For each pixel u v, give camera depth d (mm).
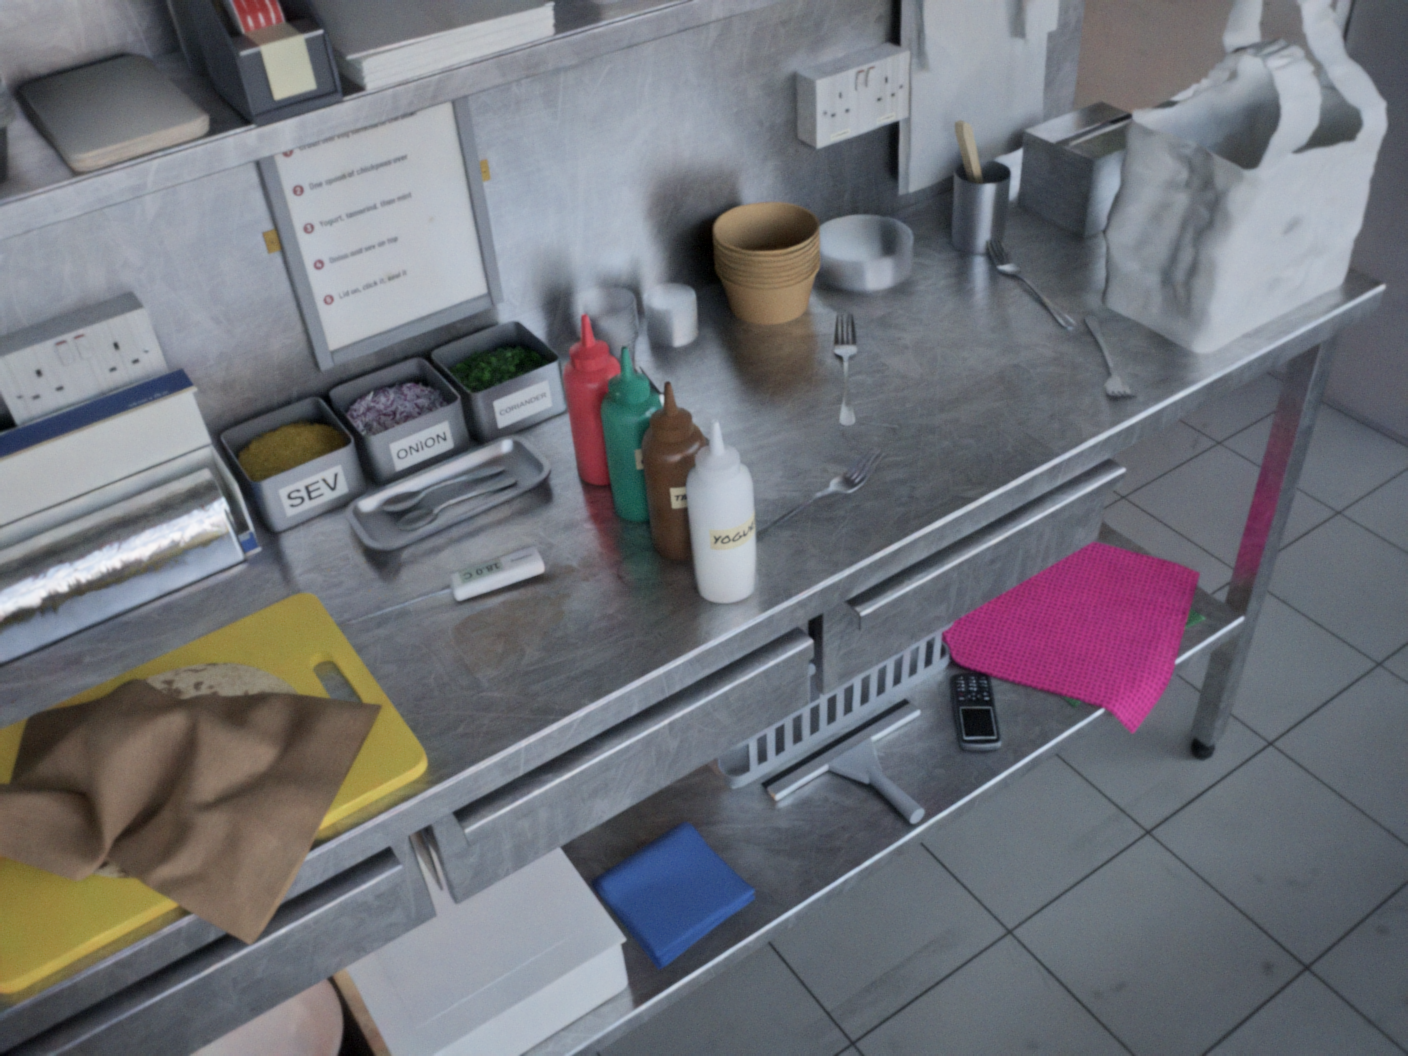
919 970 1902
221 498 1277
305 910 1051
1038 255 1682
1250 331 1518
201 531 1271
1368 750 2154
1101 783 2139
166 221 1240
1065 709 1811
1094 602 1963
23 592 1201
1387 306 2695
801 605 1233
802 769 1744
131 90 1060
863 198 1748
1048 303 1583
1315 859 2001
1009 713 1812
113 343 1245
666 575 1256
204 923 1005
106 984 979
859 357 1525
